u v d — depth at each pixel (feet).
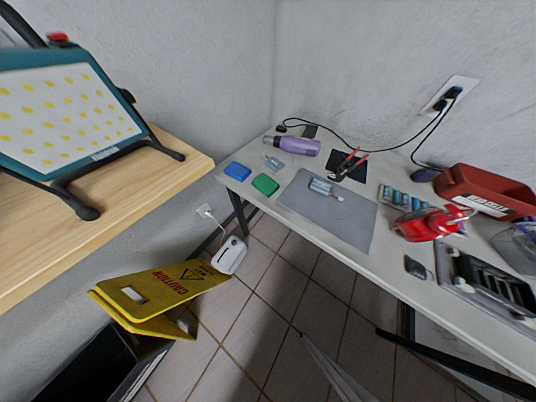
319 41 1.762
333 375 1.435
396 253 1.160
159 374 2.199
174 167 0.943
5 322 1.138
